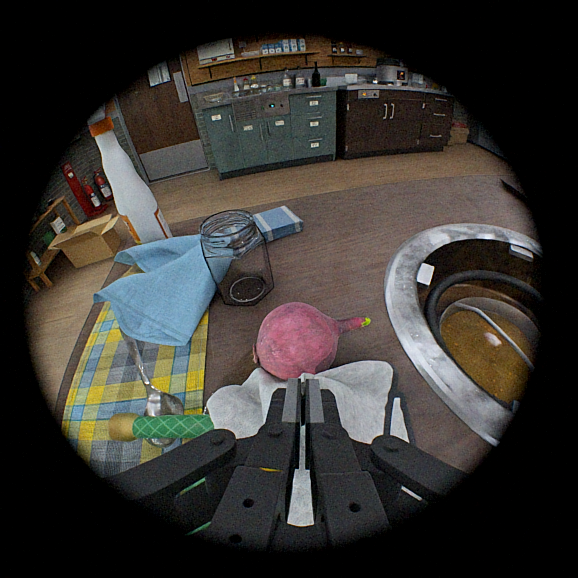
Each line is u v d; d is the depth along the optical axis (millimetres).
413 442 166
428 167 2478
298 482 131
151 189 2949
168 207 2390
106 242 1737
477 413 170
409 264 308
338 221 410
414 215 401
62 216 2167
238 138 2447
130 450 180
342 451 64
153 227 328
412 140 2710
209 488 65
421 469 54
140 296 285
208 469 60
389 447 62
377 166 2591
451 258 372
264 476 50
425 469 54
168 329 265
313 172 2615
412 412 184
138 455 177
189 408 205
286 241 383
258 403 187
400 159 2728
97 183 2714
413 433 171
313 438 70
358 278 304
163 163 3053
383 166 2578
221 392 182
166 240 338
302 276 318
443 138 2727
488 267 376
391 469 57
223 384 222
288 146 2606
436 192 461
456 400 182
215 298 307
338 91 2415
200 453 63
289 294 297
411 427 174
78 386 228
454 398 183
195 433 158
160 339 263
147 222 318
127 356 252
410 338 231
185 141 2921
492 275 344
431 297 327
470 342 333
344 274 312
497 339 328
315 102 2312
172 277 301
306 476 133
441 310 387
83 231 1826
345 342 240
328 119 2459
